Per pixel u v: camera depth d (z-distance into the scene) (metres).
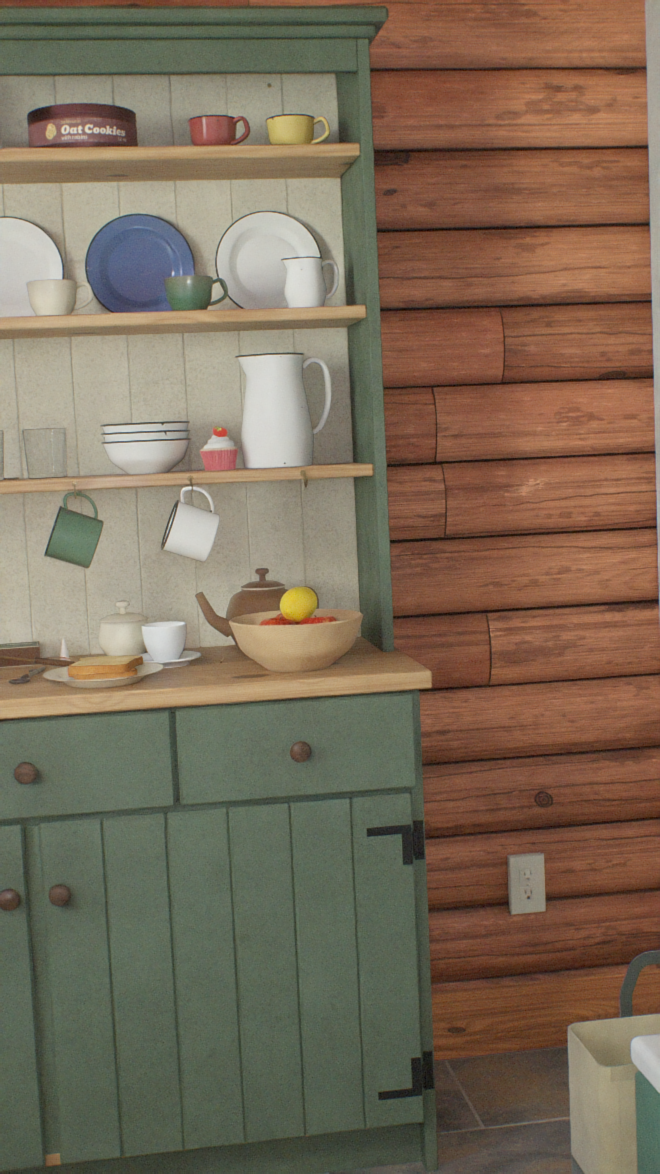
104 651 2.694
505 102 2.852
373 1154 2.563
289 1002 2.451
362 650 2.687
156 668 2.456
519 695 2.985
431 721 2.950
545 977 3.052
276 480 2.607
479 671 2.961
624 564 2.979
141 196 2.731
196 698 2.366
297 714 2.408
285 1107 2.467
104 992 2.401
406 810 2.451
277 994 2.446
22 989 2.380
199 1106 2.443
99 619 2.791
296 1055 2.461
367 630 2.796
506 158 2.882
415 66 2.845
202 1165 2.517
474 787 2.978
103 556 2.781
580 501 2.951
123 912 2.394
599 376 2.963
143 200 2.733
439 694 2.967
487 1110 2.760
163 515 2.791
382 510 2.629
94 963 2.394
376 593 2.678
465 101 2.840
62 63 2.475
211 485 2.800
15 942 2.371
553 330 2.914
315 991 2.456
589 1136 2.372
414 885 2.468
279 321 2.602
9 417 2.731
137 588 2.797
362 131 2.562
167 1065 2.429
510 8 2.847
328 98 2.767
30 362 2.728
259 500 2.817
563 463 2.956
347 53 2.546
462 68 2.867
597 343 2.928
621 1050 2.489
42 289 2.543
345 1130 2.486
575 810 3.018
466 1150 2.610
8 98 2.679
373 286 2.589
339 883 2.445
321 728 2.416
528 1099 2.798
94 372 2.748
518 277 2.893
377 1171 2.550
